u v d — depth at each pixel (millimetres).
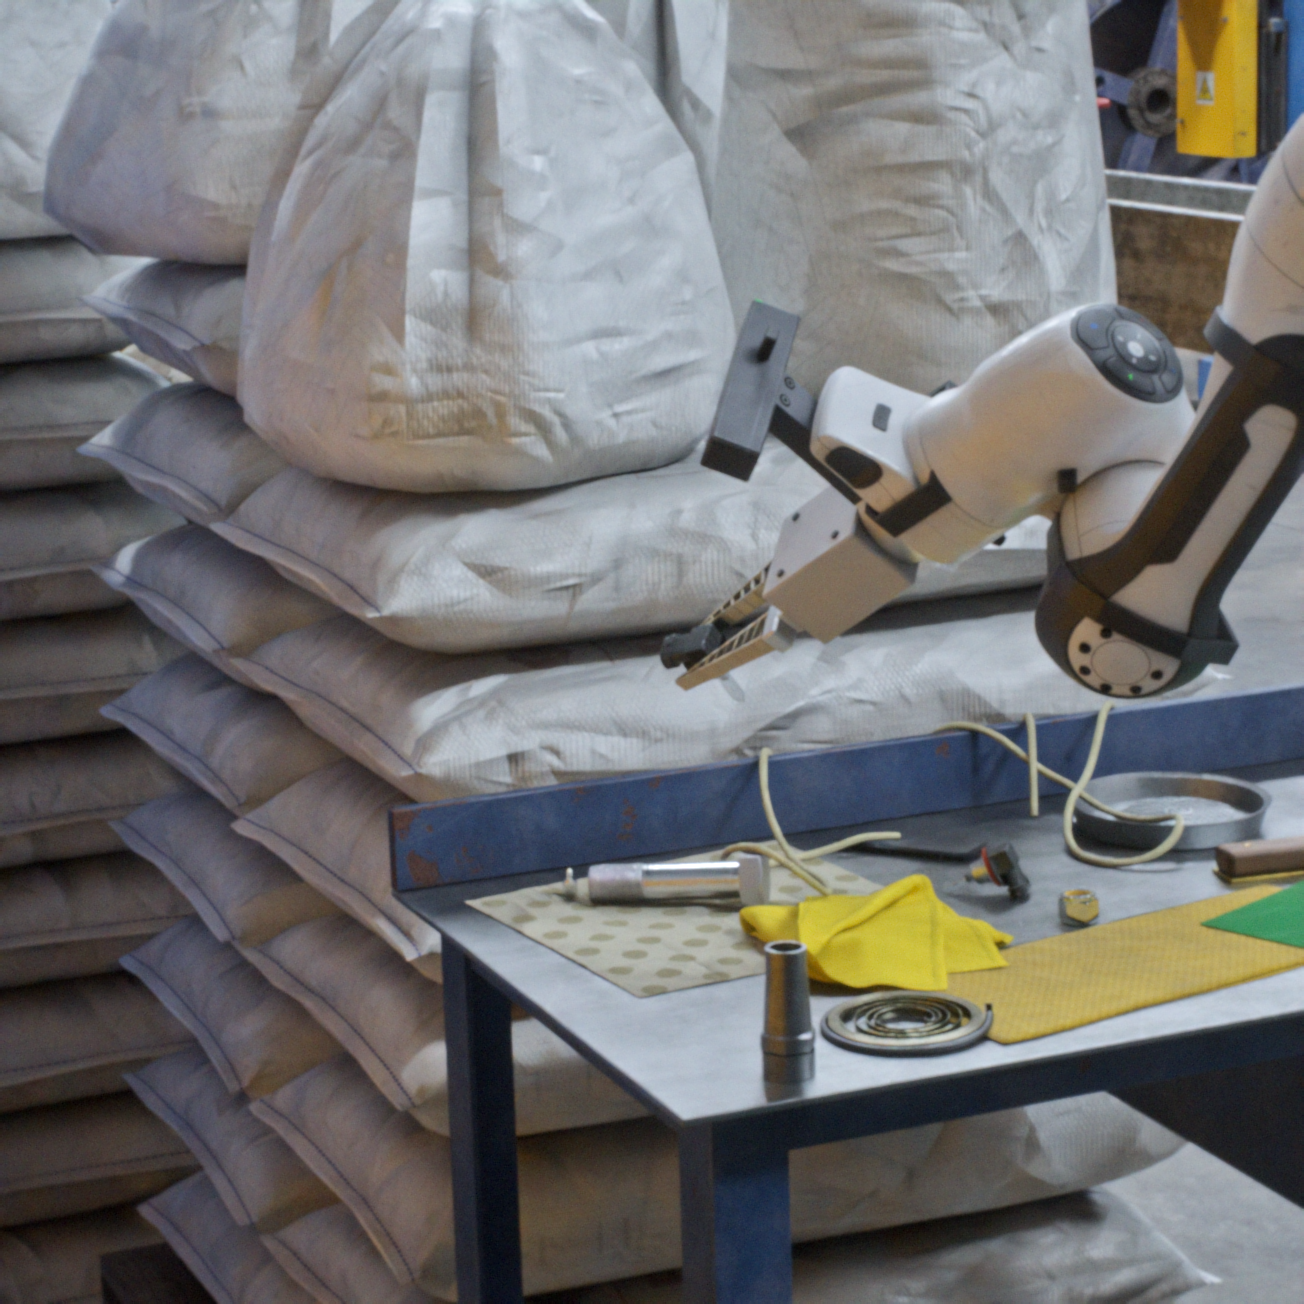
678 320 2612
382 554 2552
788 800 2458
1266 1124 2170
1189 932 2194
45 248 3438
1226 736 2601
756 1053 1995
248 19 2933
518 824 2376
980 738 2513
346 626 2805
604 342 2592
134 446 3213
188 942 3342
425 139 2550
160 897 3583
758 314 1940
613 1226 2677
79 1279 3624
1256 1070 2174
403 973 2745
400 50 2612
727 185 2776
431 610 2516
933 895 2288
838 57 2662
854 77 2658
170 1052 3595
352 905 2677
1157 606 1804
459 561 2527
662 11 3158
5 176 3358
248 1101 3241
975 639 2723
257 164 2934
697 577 2592
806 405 1920
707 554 2592
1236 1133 2206
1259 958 2136
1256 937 2178
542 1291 2693
